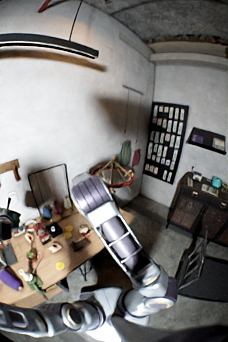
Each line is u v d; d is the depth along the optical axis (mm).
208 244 1597
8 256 562
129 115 1823
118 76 1365
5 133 667
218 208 1342
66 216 1171
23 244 746
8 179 777
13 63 470
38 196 1064
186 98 1817
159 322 533
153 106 2249
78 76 978
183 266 1102
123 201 2575
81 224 1123
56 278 571
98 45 942
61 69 817
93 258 1485
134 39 1260
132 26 1011
